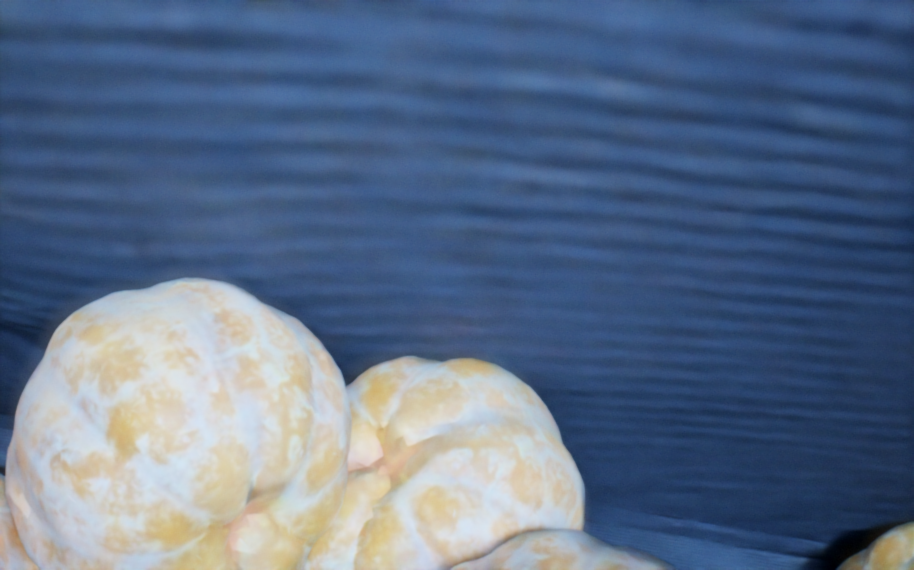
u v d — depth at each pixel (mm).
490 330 443
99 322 412
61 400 407
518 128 334
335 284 427
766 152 326
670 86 309
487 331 444
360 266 414
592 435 513
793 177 334
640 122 324
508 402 449
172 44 317
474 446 436
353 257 409
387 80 323
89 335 410
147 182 379
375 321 449
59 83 335
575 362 455
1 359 529
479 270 407
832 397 446
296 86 330
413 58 313
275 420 404
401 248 401
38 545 411
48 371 414
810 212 347
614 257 387
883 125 308
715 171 338
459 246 395
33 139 360
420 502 432
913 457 477
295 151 358
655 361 444
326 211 386
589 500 559
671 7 283
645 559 406
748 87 304
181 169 371
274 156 361
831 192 337
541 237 383
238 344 407
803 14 278
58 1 304
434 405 444
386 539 431
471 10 294
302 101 335
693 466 521
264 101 337
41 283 446
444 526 429
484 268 405
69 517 400
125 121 350
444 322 442
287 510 416
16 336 508
